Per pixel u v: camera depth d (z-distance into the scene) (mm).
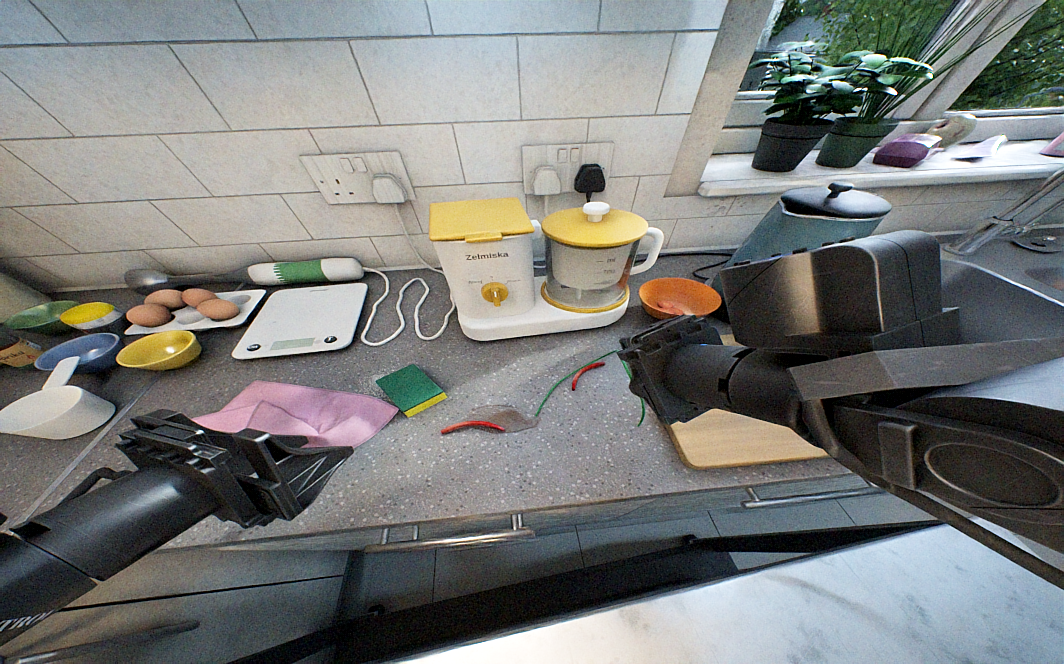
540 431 398
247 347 491
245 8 358
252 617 592
